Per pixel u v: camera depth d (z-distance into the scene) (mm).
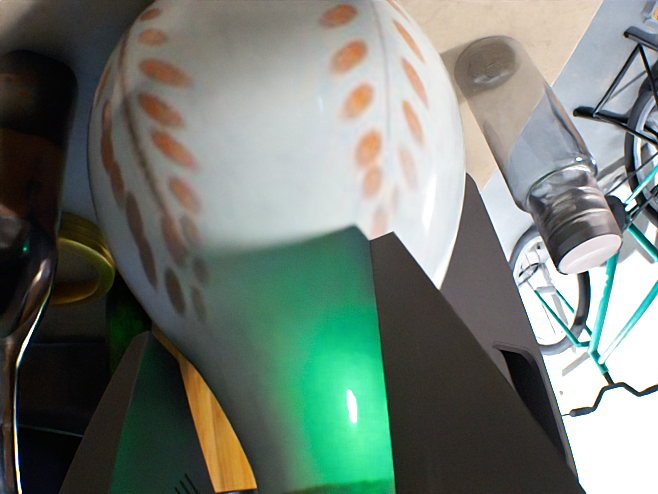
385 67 118
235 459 169
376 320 112
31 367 316
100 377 328
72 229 250
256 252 107
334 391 105
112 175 119
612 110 1610
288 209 106
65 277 298
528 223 2117
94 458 95
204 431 176
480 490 60
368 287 111
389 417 74
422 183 119
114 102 120
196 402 182
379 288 95
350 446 102
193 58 111
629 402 1892
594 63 1417
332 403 104
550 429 222
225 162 106
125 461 95
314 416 103
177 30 116
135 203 115
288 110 108
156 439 106
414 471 66
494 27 209
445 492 62
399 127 116
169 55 114
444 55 219
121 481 91
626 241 1942
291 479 101
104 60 185
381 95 115
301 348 106
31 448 277
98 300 326
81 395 317
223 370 112
